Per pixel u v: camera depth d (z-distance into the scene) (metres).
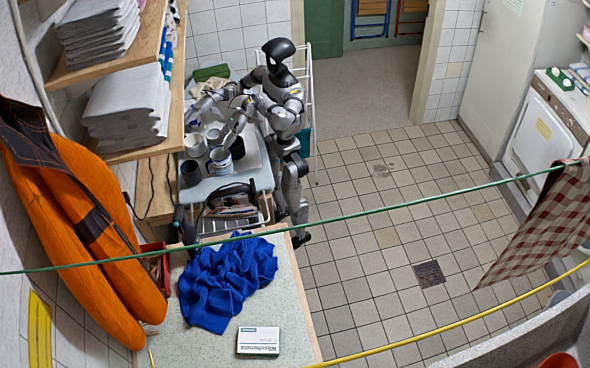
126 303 1.045
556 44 1.931
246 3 2.076
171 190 1.603
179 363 1.098
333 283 2.231
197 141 1.733
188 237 1.260
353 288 2.204
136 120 1.047
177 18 1.668
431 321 2.034
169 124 1.179
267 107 1.444
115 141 1.077
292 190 1.961
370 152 2.938
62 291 0.789
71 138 1.020
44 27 0.830
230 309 1.193
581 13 1.742
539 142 2.124
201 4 2.012
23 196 0.593
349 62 3.803
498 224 2.447
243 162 1.672
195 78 2.123
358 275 2.259
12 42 0.642
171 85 1.327
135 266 0.944
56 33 0.923
